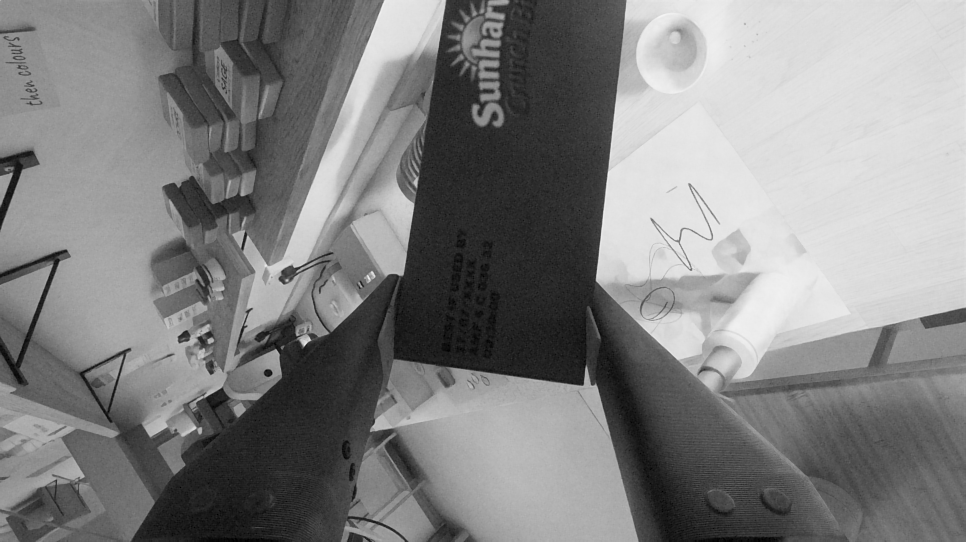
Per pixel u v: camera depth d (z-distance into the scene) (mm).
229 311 894
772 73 501
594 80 146
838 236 525
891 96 442
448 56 148
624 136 654
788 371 1639
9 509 2419
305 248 1439
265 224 578
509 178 143
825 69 468
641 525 91
